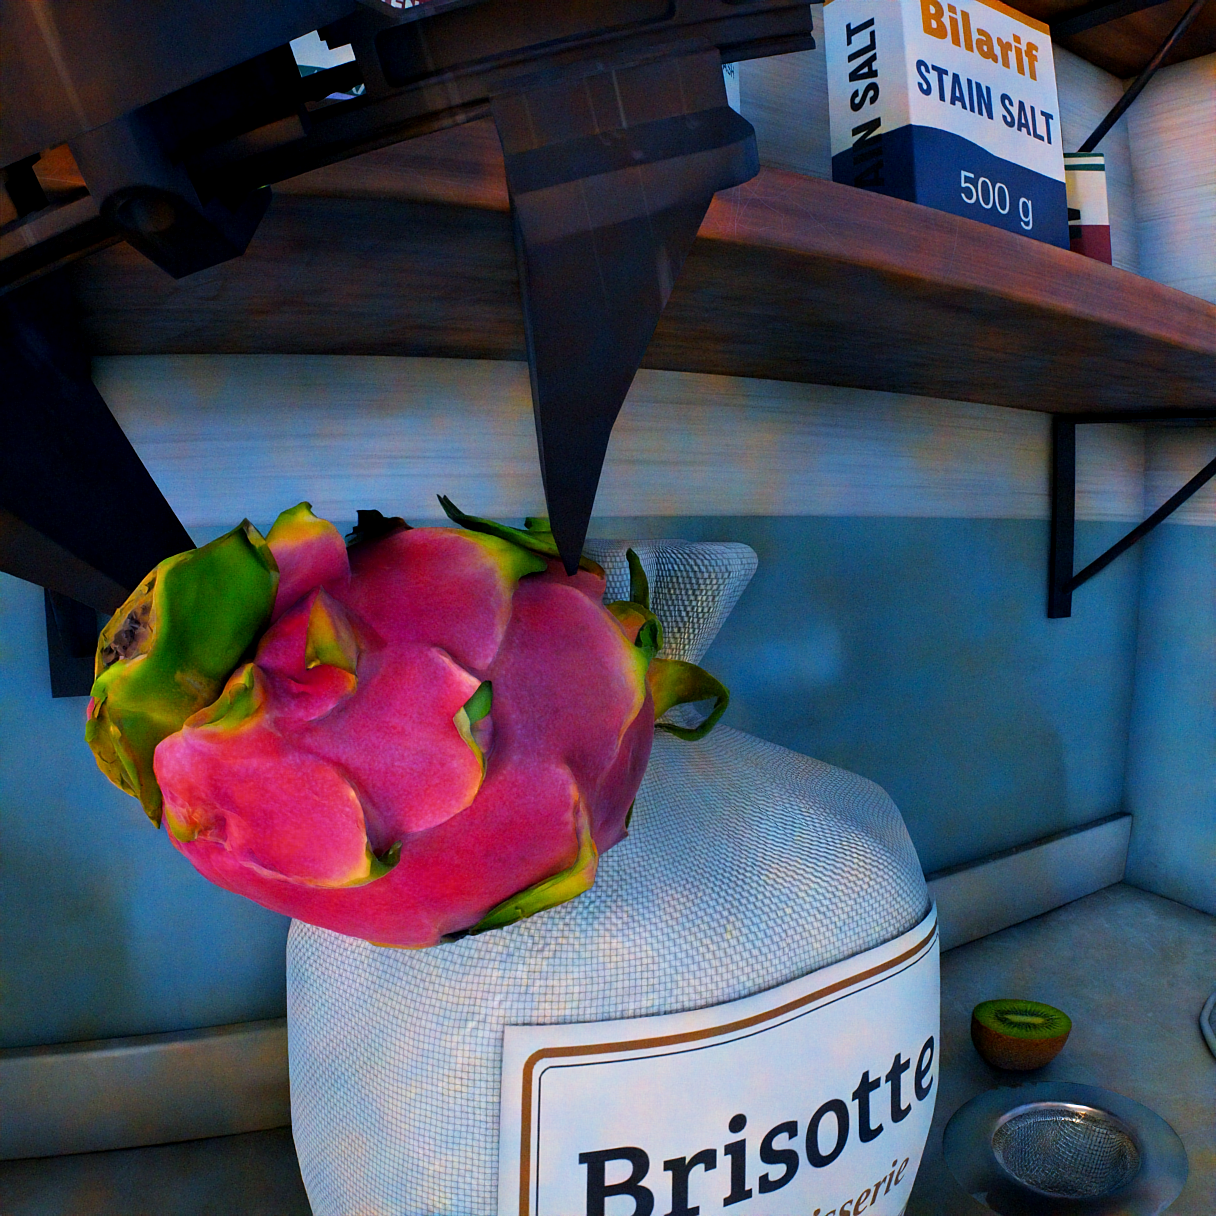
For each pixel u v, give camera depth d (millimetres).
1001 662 629
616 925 228
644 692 161
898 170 367
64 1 75
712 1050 227
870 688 576
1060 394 513
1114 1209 305
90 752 386
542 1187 216
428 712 128
